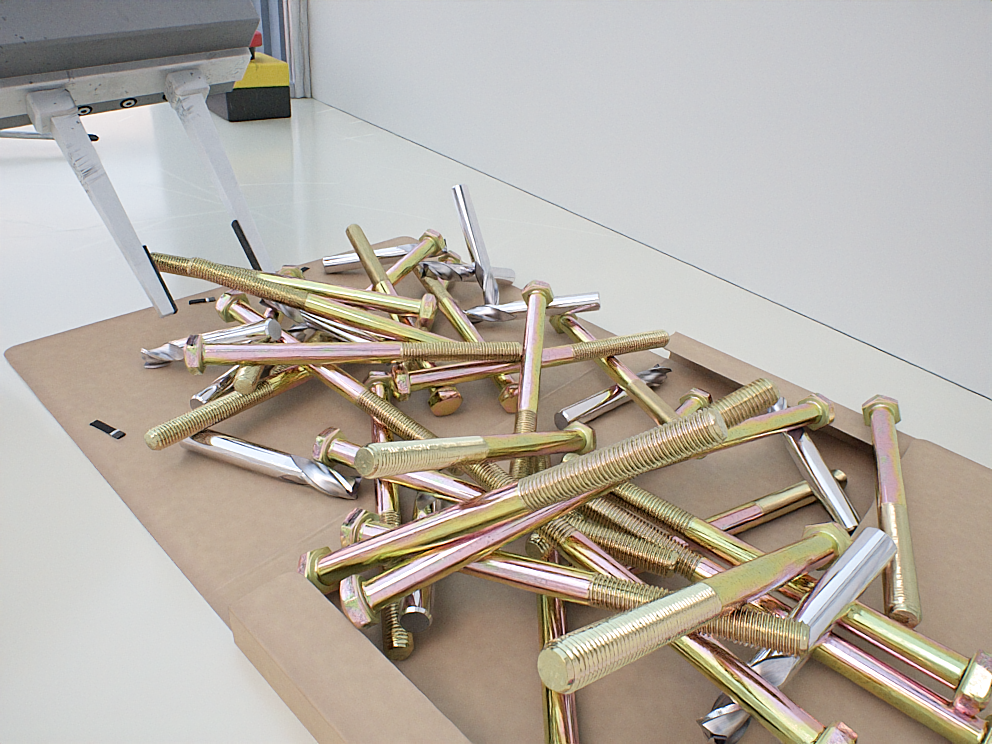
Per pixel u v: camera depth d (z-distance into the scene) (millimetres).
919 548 227
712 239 450
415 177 580
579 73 495
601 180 508
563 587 177
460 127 614
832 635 180
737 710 162
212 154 320
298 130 676
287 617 184
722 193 435
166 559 217
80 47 278
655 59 444
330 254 429
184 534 226
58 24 270
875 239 372
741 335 387
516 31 529
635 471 156
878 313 382
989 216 329
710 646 164
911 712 168
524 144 559
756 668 168
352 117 743
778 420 264
